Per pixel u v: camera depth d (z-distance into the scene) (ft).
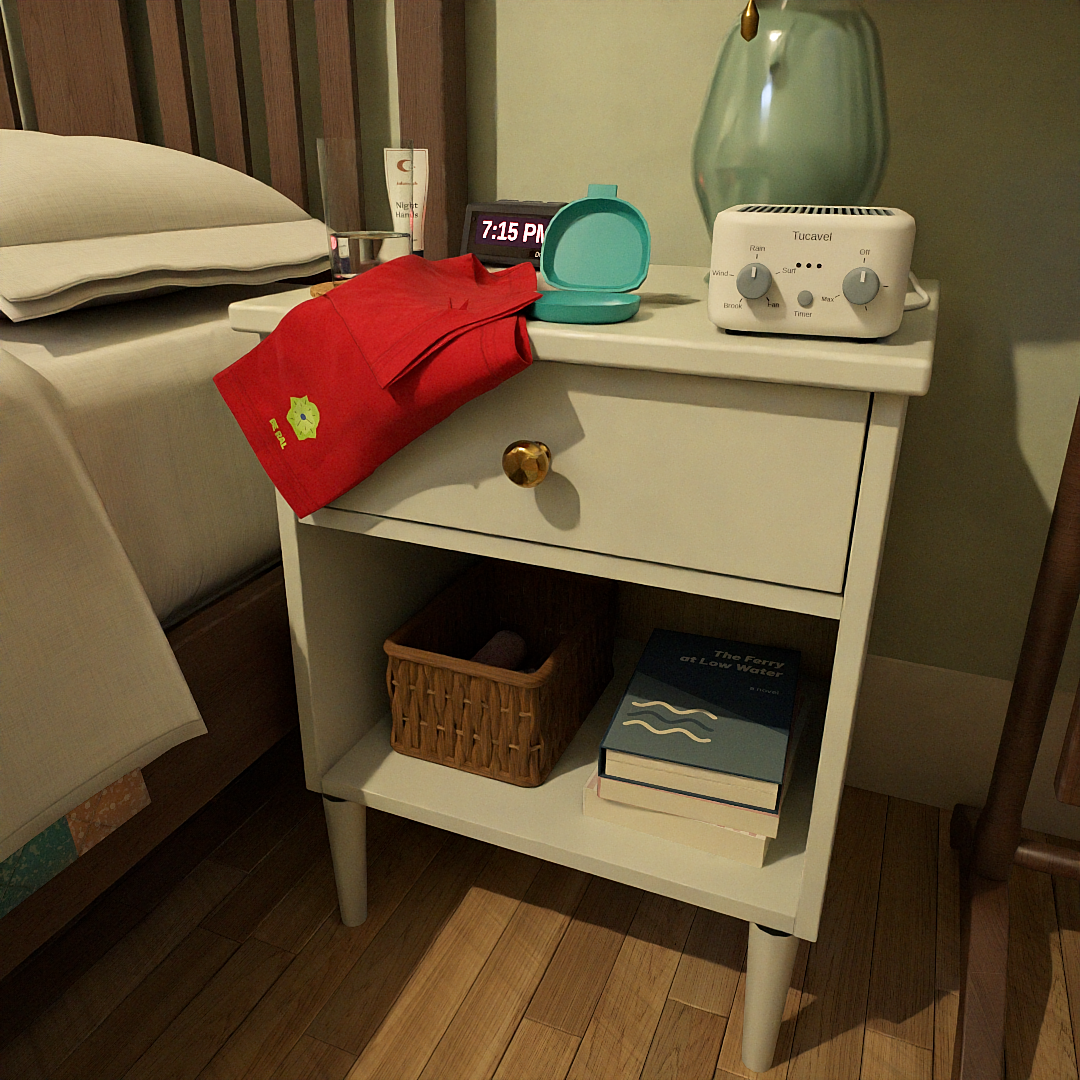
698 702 2.789
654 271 3.007
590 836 2.638
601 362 1.973
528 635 3.538
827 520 1.967
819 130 2.254
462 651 3.393
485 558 3.470
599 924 3.096
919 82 2.893
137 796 2.248
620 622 3.701
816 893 2.306
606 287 2.265
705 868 2.524
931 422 3.226
